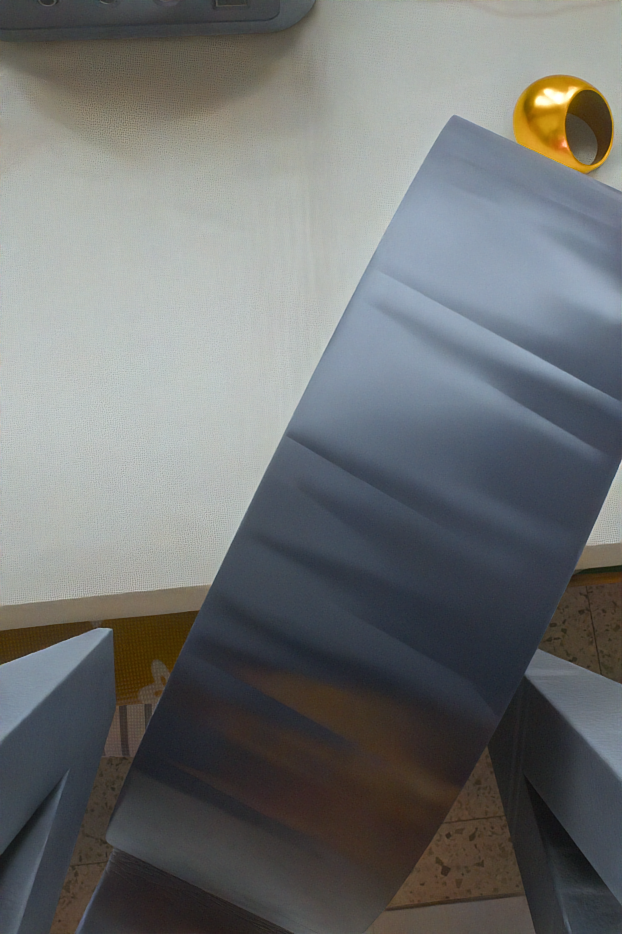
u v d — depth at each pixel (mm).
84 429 326
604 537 326
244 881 125
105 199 343
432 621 108
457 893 1024
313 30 359
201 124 350
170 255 339
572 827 112
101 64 353
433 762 110
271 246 341
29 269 336
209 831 120
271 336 334
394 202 346
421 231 116
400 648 108
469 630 108
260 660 110
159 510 322
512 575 108
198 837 122
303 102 353
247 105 352
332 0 362
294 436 108
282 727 112
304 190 346
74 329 332
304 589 108
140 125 349
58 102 350
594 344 114
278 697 111
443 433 109
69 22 341
